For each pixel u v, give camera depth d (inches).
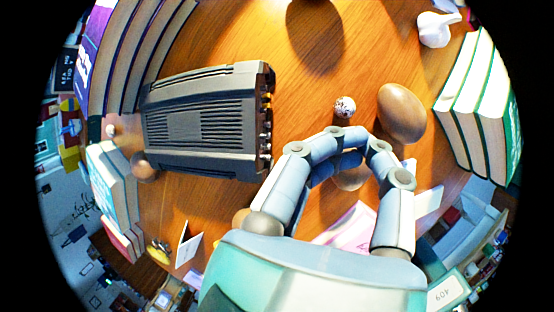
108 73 3.45
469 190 32.56
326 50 5.61
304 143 2.95
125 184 8.81
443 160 6.26
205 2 4.97
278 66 6.19
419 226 8.20
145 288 54.33
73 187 30.70
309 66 6.01
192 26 5.60
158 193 10.23
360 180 5.32
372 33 4.84
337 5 4.55
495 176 2.55
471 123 3.15
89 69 2.39
